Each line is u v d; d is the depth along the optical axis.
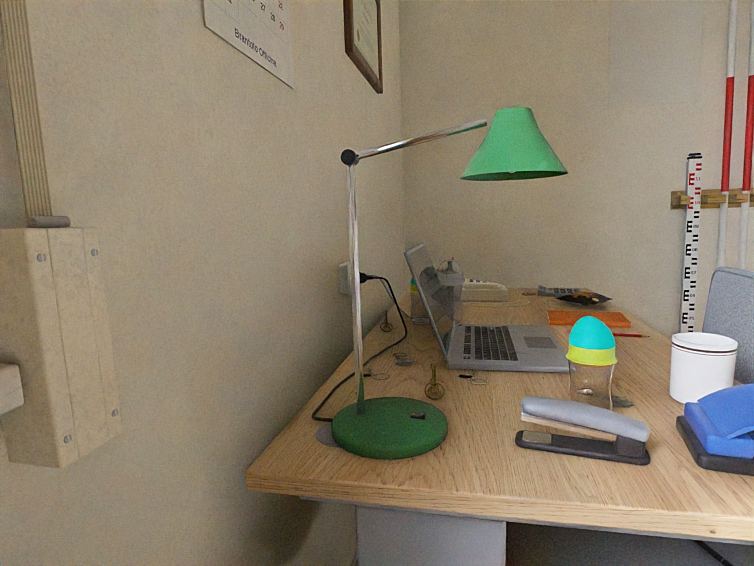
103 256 0.409
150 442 0.467
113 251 0.420
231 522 0.623
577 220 2.041
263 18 0.715
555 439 0.553
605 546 0.726
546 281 2.110
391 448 0.534
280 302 0.788
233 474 0.630
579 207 2.031
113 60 0.420
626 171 1.968
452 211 2.157
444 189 2.150
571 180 2.022
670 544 0.726
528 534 0.769
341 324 1.153
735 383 0.725
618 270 2.035
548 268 2.100
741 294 0.825
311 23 0.943
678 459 0.511
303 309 0.895
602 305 1.380
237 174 0.644
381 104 1.673
